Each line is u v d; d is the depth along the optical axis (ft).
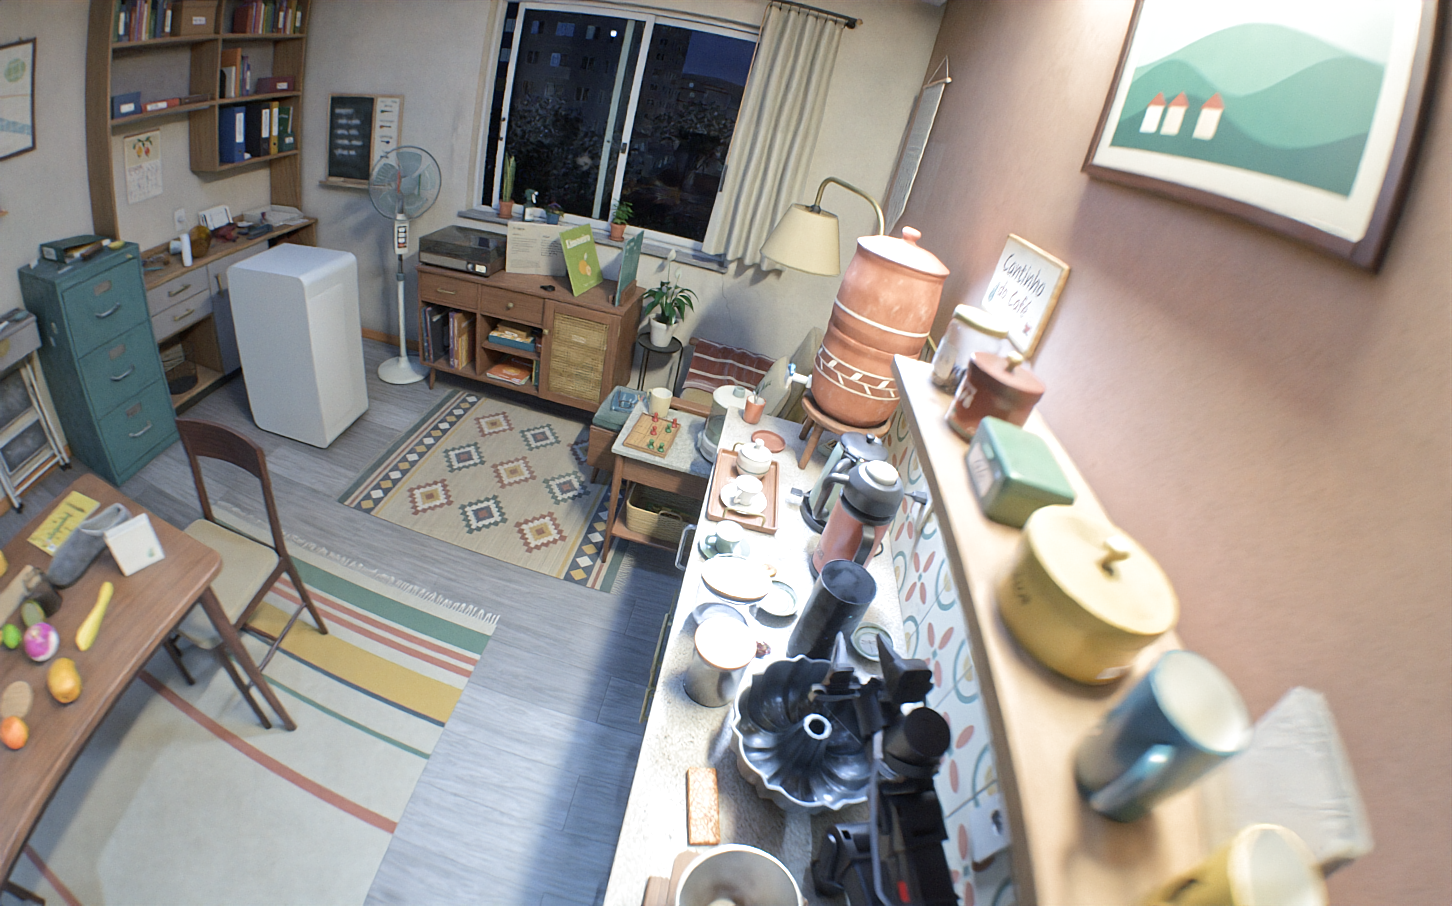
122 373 5.008
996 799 1.938
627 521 7.066
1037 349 2.810
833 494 4.143
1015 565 1.320
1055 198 2.842
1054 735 1.024
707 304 9.476
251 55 6.540
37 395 4.190
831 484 3.887
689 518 7.537
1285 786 0.650
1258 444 1.244
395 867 3.481
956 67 5.455
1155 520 1.654
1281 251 1.195
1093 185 2.428
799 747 2.500
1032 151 3.230
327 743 4.137
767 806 2.399
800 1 6.720
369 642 5.225
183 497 5.675
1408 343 0.724
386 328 10.316
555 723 5.210
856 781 2.526
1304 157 1.033
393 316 10.154
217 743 3.569
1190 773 0.710
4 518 3.648
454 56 7.414
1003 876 1.702
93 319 4.258
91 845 1.993
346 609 5.442
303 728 4.144
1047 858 0.775
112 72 3.806
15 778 0.996
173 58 4.869
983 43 4.570
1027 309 2.928
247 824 3.135
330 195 8.818
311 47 7.172
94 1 2.717
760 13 6.879
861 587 3.098
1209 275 1.547
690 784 2.374
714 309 9.512
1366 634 0.735
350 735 4.307
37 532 2.168
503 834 4.095
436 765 4.422
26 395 3.963
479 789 4.378
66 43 2.688
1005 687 1.122
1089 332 2.325
